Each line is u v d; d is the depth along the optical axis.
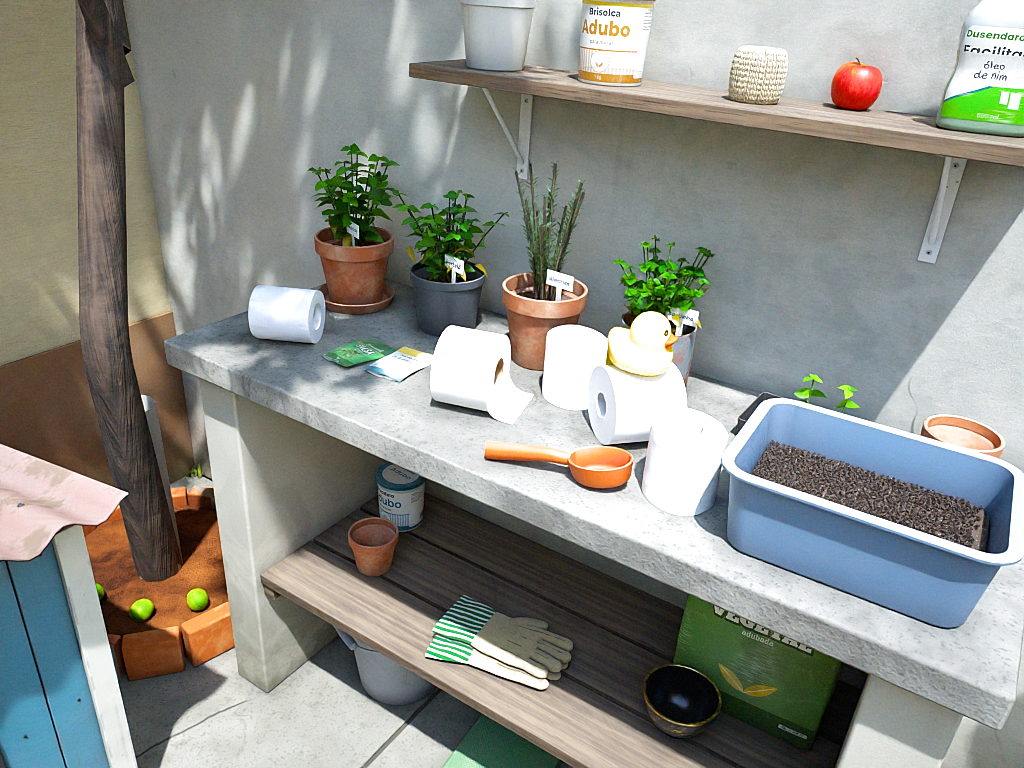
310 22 1.672
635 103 1.154
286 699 1.809
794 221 1.276
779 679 1.324
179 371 2.414
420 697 1.819
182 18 1.877
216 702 1.791
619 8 1.162
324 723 1.758
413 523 1.821
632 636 1.572
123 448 1.719
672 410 1.106
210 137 1.972
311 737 1.725
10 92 1.813
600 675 1.480
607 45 1.188
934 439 1.116
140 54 2.006
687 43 1.269
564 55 1.389
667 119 1.330
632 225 1.433
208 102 1.931
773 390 1.397
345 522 1.841
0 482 1.333
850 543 0.910
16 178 1.878
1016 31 0.936
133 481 1.786
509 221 1.575
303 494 1.714
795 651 1.288
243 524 1.608
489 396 1.251
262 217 1.972
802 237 1.278
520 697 1.426
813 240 1.270
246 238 2.034
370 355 1.436
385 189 1.552
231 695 1.810
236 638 1.802
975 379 1.212
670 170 1.358
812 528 0.928
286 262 1.982
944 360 1.227
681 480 1.042
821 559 0.941
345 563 1.717
